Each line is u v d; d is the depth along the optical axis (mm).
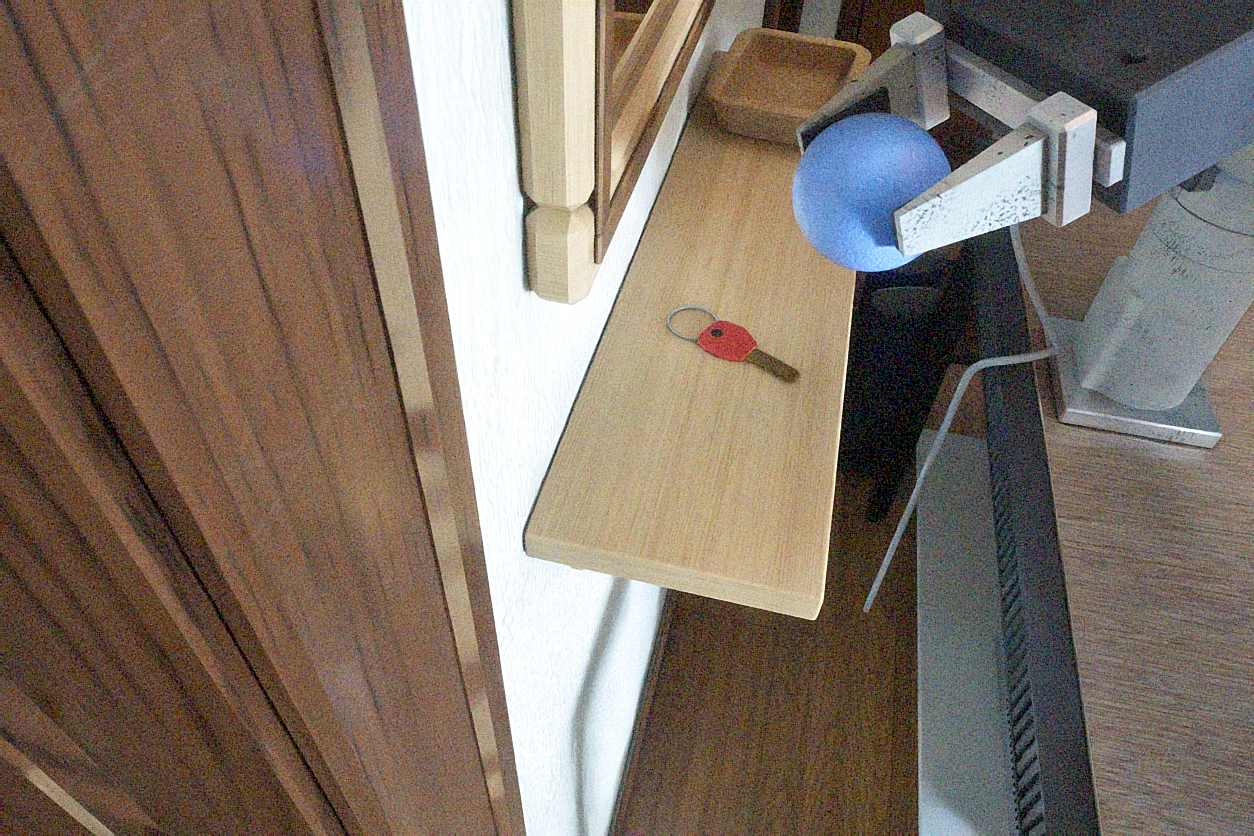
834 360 424
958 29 284
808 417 397
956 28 285
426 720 230
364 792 198
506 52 229
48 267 90
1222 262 622
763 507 361
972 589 1268
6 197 84
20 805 203
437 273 165
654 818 1258
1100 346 717
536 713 463
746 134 564
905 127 261
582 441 383
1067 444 721
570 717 594
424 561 204
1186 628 605
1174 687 574
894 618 1495
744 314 446
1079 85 244
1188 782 531
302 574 146
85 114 84
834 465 378
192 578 135
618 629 791
